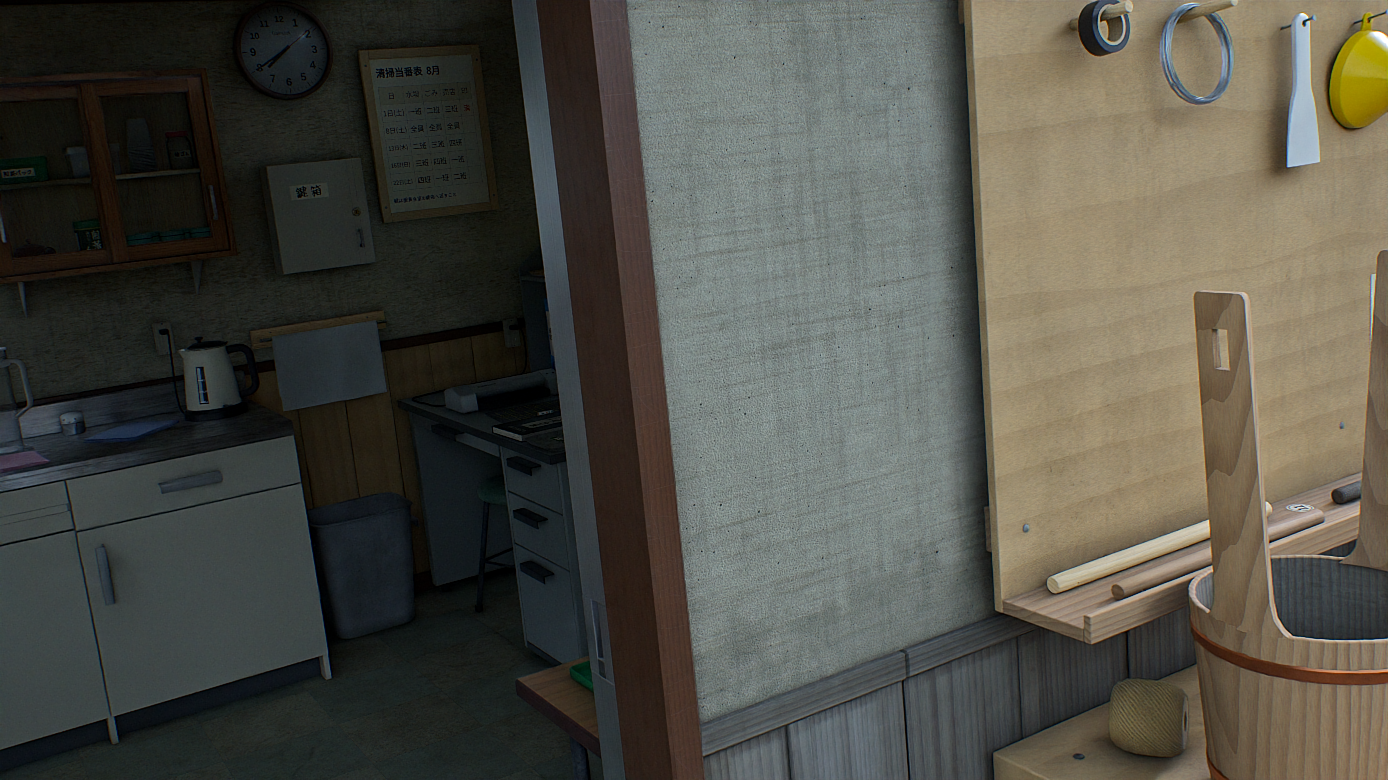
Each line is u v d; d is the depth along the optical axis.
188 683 3.676
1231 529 1.164
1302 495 1.630
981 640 1.414
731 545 1.235
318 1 4.186
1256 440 1.121
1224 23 1.418
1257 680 1.186
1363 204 1.638
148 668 3.614
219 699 3.794
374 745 3.436
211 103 3.779
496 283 4.622
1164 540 1.464
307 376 4.232
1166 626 1.592
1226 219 1.502
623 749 1.303
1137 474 1.473
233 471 3.671
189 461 3.605
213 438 3.630
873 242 1.282
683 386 1.185
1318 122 1.570
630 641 1.243
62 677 3.501
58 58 3.819
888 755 1.372
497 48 4.522
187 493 3.613
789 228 1.227
